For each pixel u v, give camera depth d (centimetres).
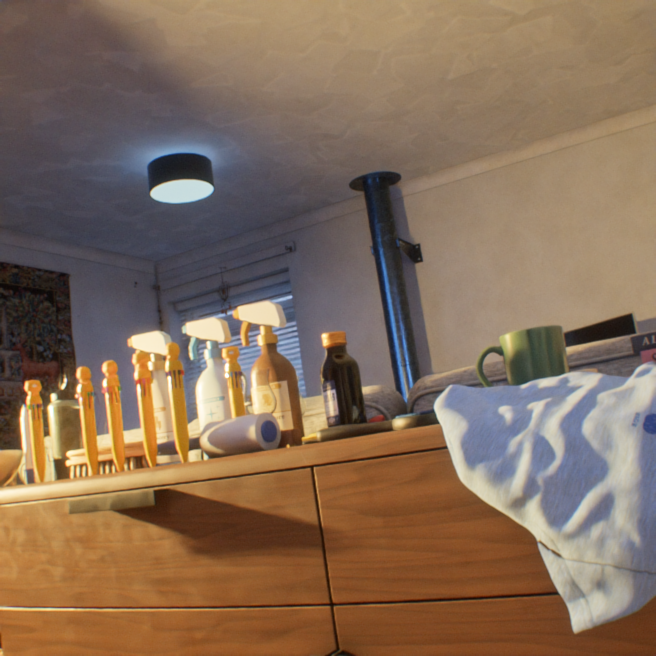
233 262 597.4
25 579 107.3
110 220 514.9
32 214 480.3
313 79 361.7
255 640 87.0
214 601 90.3
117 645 97.5
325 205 551.4
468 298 501.6
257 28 310.5
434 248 516.6
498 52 358.7
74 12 278.8
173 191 428.3
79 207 481.7
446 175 514.4
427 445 78.7
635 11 333.6
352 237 548.8
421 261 520.1
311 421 146.6
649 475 63.4
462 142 467.5
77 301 552.7
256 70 345.2
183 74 338.7
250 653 87.2
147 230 547.9
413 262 523.4
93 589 100.4
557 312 471.7
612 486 65.0
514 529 73.4
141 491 94.0
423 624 77.1
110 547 99.4
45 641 104.4
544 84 399.9
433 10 314.9
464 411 76.7
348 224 551.3
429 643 76.6
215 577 90.5
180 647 92.3
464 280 504.0
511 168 494.2
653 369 72.2
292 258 572.7
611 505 64.9
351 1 300.5
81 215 496.5
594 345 124.6
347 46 335.4
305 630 83.8
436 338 510.4
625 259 453.6
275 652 85.5
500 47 354.0
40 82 324.6
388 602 80.1
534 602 71.7
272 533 87.1
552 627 70.6
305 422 147.3
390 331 492.0
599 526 65.2
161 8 286.0
